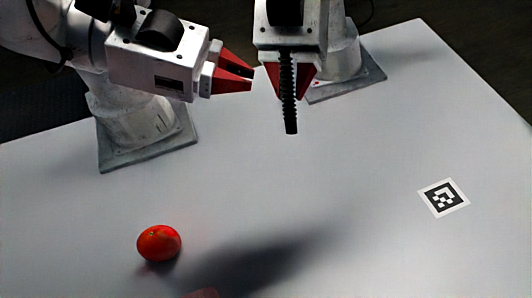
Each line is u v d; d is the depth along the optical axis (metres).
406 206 0.701
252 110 0.873
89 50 0.426
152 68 0.440
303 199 0.722
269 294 0.618
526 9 2.415
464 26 2.345
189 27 0.475
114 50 0.422
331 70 0.870
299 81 0.515
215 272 0.645
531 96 1.957
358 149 0.787
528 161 0.746
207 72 0.458
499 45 2.217
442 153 0.769
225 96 0.906
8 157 0.827
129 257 0.670
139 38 0.434
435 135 0.798
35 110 2.094
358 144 0.795
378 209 0.700
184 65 0.440
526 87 1.998
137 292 0.632
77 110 2.076
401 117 0.834
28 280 0.655
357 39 0.867
